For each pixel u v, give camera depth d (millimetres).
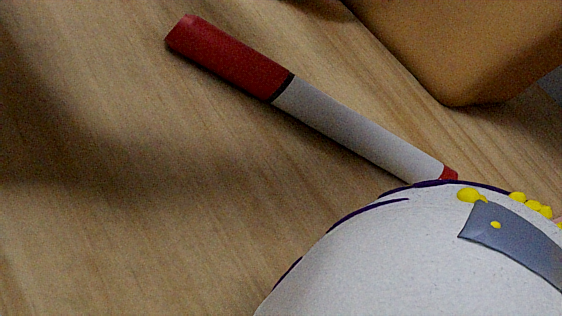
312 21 337
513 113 418
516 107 431
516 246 114
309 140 248
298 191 219
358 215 136
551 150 407
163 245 168
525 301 107
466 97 349
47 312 136
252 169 214
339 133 247
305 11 341
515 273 110
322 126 246
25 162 162
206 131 214
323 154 246
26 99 178
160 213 175
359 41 354
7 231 145
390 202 133
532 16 314
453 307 105
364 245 120
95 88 198
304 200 218
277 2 328
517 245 115
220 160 207
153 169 186
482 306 105
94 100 194
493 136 366
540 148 398
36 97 181
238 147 218
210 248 177
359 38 358
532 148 389
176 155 197
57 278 143
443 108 353
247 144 222
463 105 360
